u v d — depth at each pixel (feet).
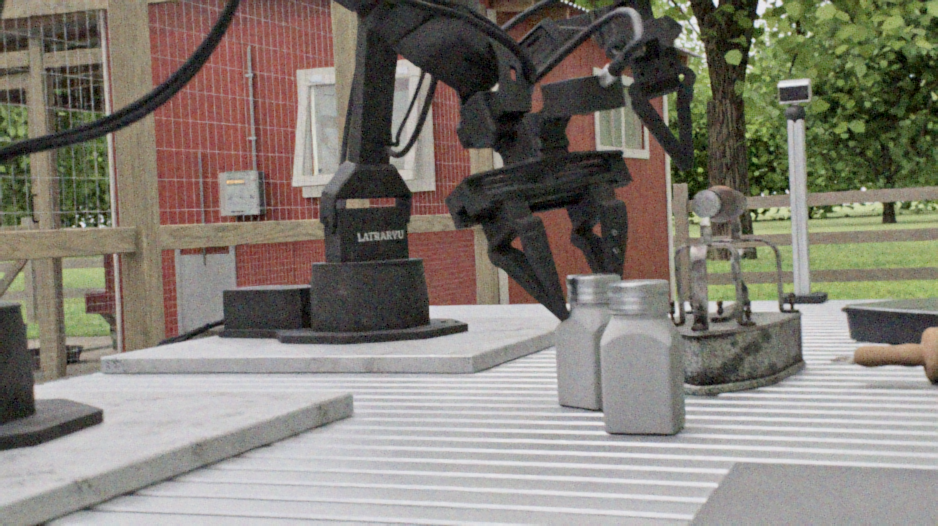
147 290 13.548
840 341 4.442
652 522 1.989
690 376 3.320
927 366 3.328
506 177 3.214
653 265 31.817
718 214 3.466
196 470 2.589
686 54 32.839
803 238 6.141
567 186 3.261
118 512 2.285
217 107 24.672
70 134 2.963
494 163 22.449
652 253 31.774
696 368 3.295
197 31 24.783
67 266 49.362
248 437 2.769
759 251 89.674
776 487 2.198
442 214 20.683
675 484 2.271
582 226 3.358
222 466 2.623
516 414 3.131
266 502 2.257
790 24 79.898
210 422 2.833
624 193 29.756
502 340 4.349
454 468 2.473
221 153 24.671
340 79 17.939
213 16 24.634
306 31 23.876
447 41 3.255
